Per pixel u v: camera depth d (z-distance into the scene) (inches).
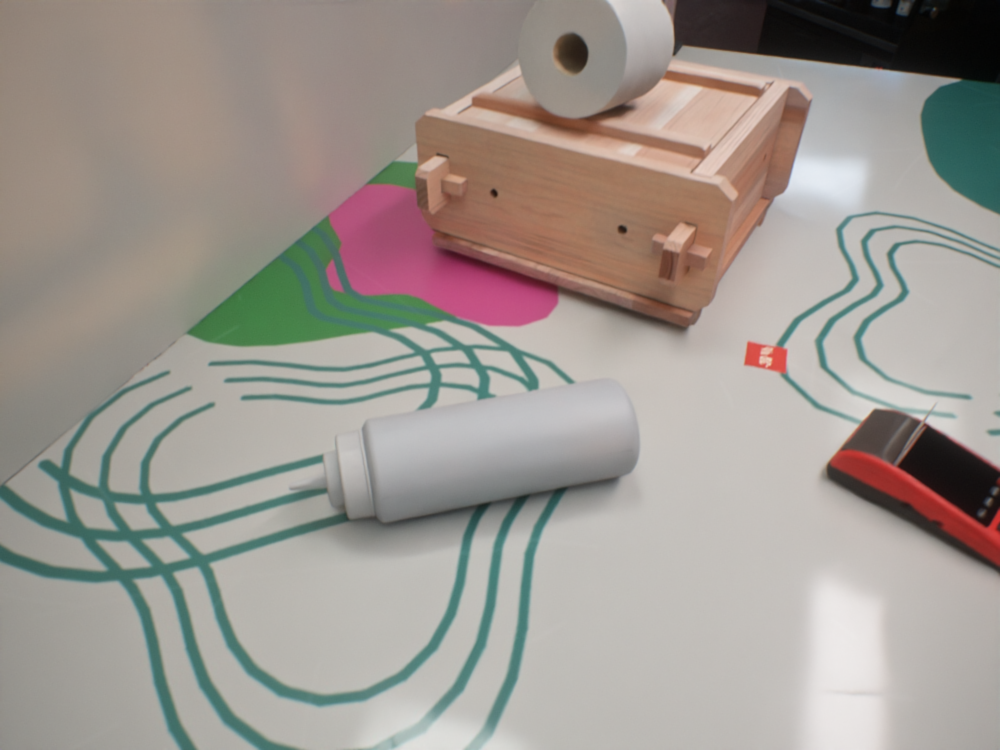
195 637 20.49
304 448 25.91
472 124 30.63
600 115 31.33
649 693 19.23
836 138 45.49
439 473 21.70
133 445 26.06
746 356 29.58
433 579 21.86
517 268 33.18
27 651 20.20
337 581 21.83
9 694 19.30
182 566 22.25
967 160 43.06
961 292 32.92
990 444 25.89
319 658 20.01
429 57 44.19
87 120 24.18
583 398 23.04
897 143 44.89
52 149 23.30
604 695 19.20
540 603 21.24
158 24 25.79
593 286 31.52
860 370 28.93
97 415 27.23
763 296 32.76
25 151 22.50
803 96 33.69
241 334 30.87
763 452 25.66
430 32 43.55
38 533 23.20
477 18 48.84
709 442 26.03
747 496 24.18
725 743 18.27
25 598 21.45
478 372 28.95
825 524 23.31
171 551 22.66
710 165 27.61
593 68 27.85
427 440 21.84
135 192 26.70
